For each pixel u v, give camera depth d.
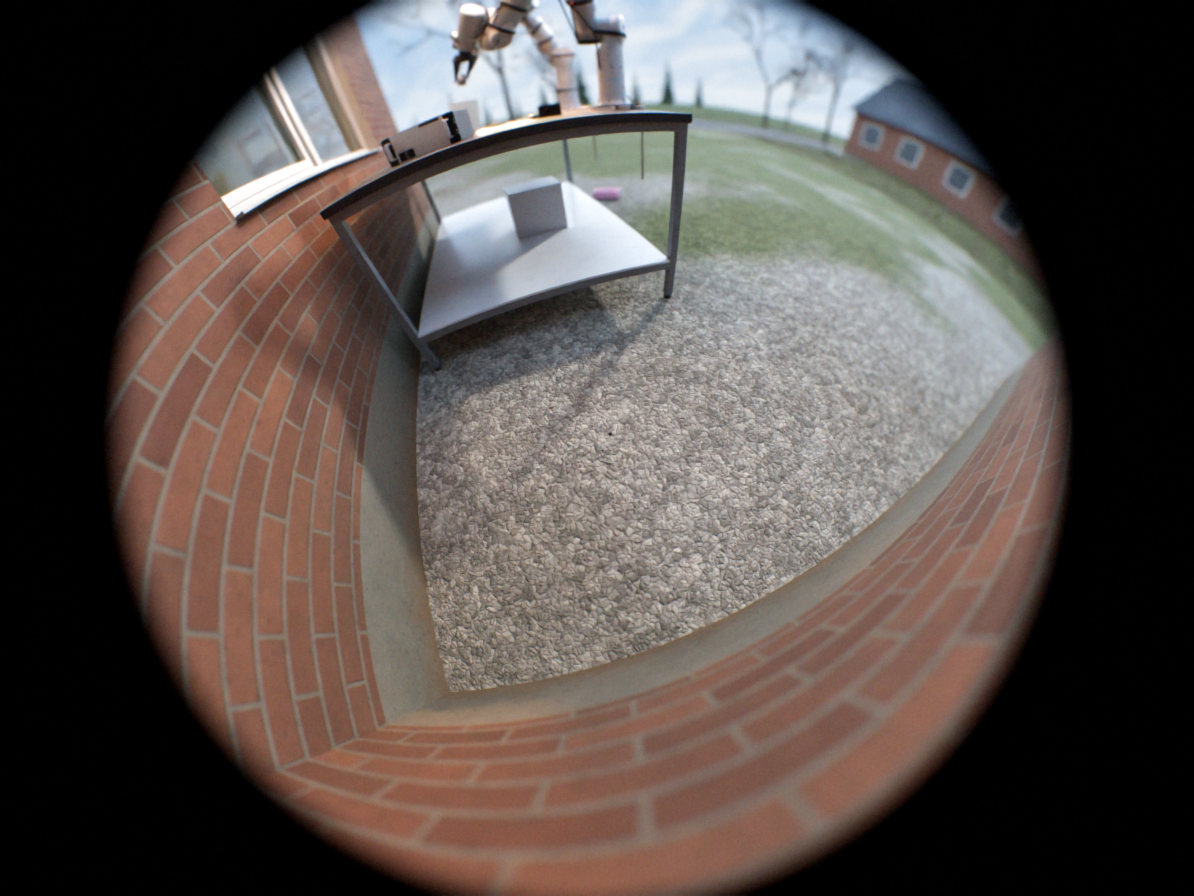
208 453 0.254
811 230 1.812
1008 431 0.348
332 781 0.146
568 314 1.374
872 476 0.818
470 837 0.107
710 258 1.554
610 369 1.172
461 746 0.307
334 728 0.268
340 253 0.746
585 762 0.235
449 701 0.559
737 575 0.754
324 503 0.531
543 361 1.234
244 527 0.298
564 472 0.978
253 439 0.365
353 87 0.646
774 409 1.006
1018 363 0.923
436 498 0.977
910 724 0.079
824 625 0.344
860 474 0.831
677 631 0.702
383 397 0.937
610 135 5.244
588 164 3.206
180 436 0.200
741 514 0.841
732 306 1.309
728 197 2.183
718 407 1.036
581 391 1.133
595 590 0.787
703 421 1.015
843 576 0.492
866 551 0.536
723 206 2.040
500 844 0.101
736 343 1.183
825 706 0.170
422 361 1.348
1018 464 0.215
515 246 1.389
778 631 0.428
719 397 1.056
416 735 0.343
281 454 0.435
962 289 1.442
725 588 0.742
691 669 0.445
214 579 0.204
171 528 0.155
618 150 3.773
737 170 2.867
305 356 0.560
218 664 0.144
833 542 0.743
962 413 0.851
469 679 0.672
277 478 0.409
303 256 0.549
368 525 0.668
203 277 0.231
